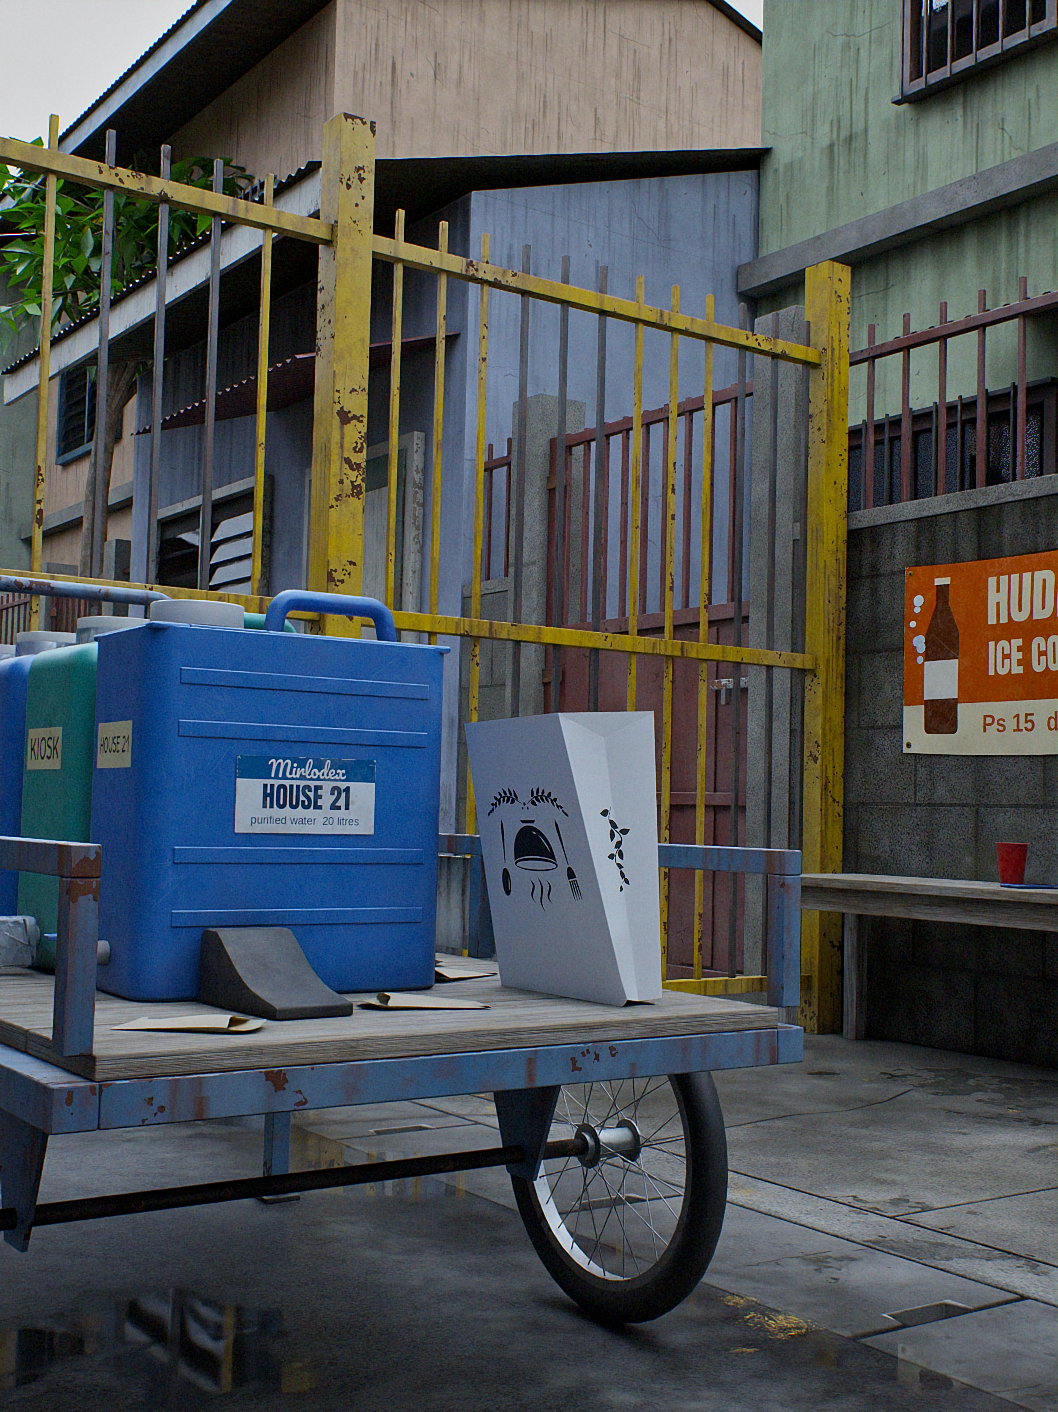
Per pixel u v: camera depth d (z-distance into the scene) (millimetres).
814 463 4499
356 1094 1304
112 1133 2849
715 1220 1726
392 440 3706
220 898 1535
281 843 1571
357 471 3607
